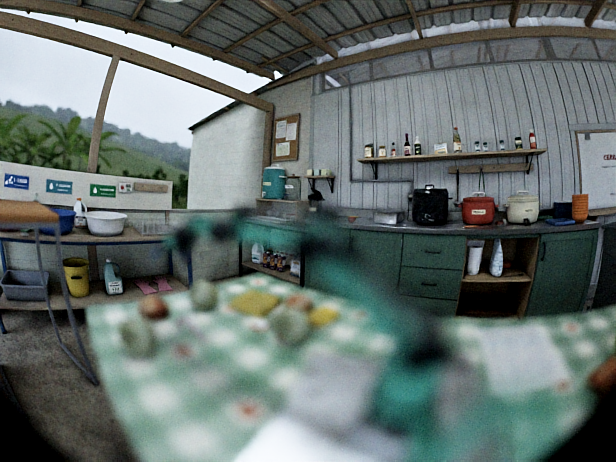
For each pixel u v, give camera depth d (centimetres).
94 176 143.8
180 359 34.8
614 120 78.7
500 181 164.2
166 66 204.4
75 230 110.8
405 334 20.7
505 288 141.6
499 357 28.0
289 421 21.6
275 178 291.8
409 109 227.2
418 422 14.1
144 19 175.1
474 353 33.3
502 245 153.0
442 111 205.5
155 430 13.5
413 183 218.0
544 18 186.2
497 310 118.6
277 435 18.2
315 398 27.6
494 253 128.4
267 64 318.1
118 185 162.8
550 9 110.0
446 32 309.3
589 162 102.5
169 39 205.0
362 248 180.0
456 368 29.2
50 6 84.8
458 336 42.5
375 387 21.7
